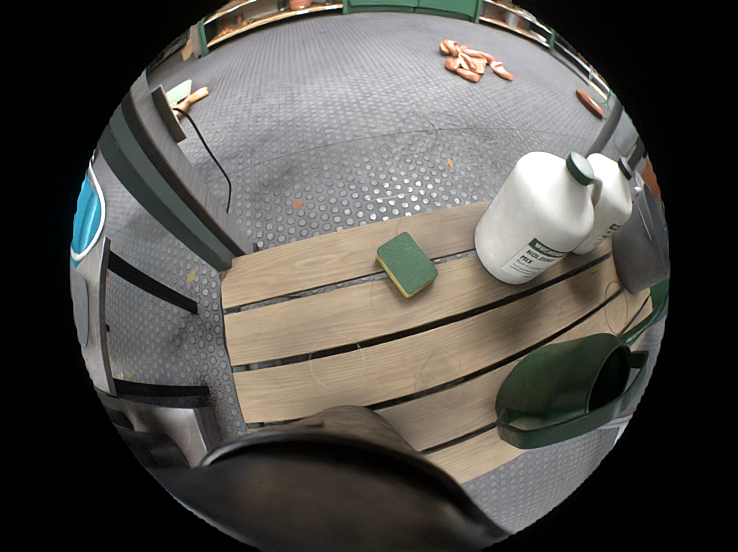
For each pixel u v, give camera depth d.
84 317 0.179
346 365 0.427
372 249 0.495
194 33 0.861
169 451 0.306
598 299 0.462
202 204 0.365
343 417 0.234
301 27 1.243
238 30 1.153
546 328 0.445
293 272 0.479
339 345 0.438
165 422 0.376
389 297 0.466
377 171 0.727
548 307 0.459
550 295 0.467
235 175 0.729
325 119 0.806
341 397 0.409
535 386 0.303
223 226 0.447
